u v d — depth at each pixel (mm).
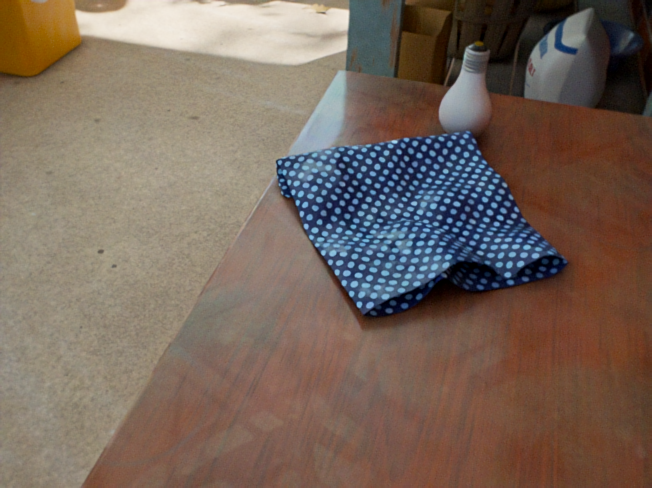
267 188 694
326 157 688
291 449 459
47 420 1061
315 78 1994
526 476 449
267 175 1599
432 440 468
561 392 503
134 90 1905
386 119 809
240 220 1464
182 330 540
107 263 1346
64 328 1210
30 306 1249
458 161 717
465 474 449
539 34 1695
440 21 1273
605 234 650
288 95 1908
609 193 704
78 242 1392
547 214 673
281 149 1689
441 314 562
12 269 1324
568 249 632
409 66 1214
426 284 567
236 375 507
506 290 586
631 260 622
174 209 1487
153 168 1608
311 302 568
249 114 1819
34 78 1944
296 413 482
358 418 480
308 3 2453
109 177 1574
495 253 615
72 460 1008
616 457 462
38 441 1031
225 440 463
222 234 1426
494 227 650
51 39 1986
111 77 1962
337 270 588
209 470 446
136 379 1127
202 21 2298
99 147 1672
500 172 728
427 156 712
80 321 1224
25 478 984
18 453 1015
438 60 1250
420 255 588
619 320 562
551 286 592
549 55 1214
